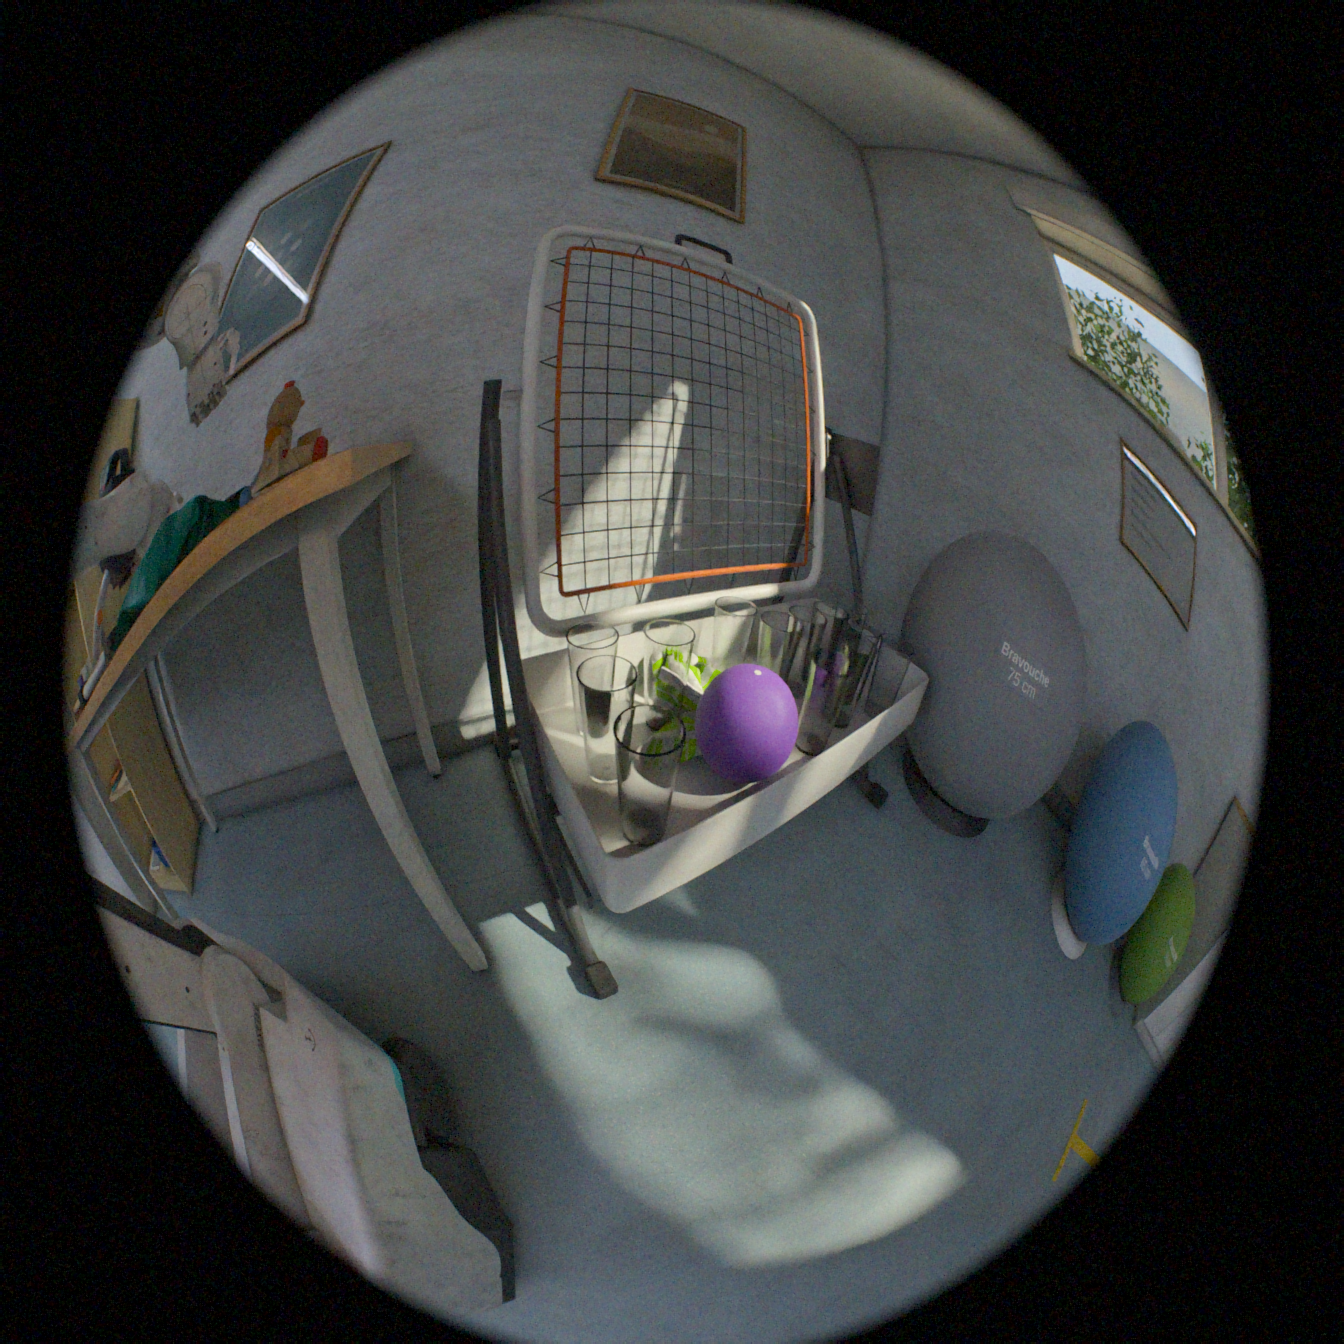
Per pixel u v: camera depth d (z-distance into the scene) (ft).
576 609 3.397
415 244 0.956
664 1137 1.095
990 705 2.005
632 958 2.088
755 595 2.827
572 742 2.237
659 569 3.675
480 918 2.107
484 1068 1.263
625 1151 0.988
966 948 1.852
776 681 1.920
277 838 1.796
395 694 2.721
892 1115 0.912
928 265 2.163
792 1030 1.675
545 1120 1.082
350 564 2.069
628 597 3.632
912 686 2.684
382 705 2.676
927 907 2.276
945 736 2.432
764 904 2.453
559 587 2.092
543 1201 0.511
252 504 0.360
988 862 2.496
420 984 1.566
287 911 1.354
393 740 2.822
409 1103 0.545
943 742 2.469
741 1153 0.969
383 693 2.646
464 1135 0.778
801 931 2.267
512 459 2.508
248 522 0.369
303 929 1.349
